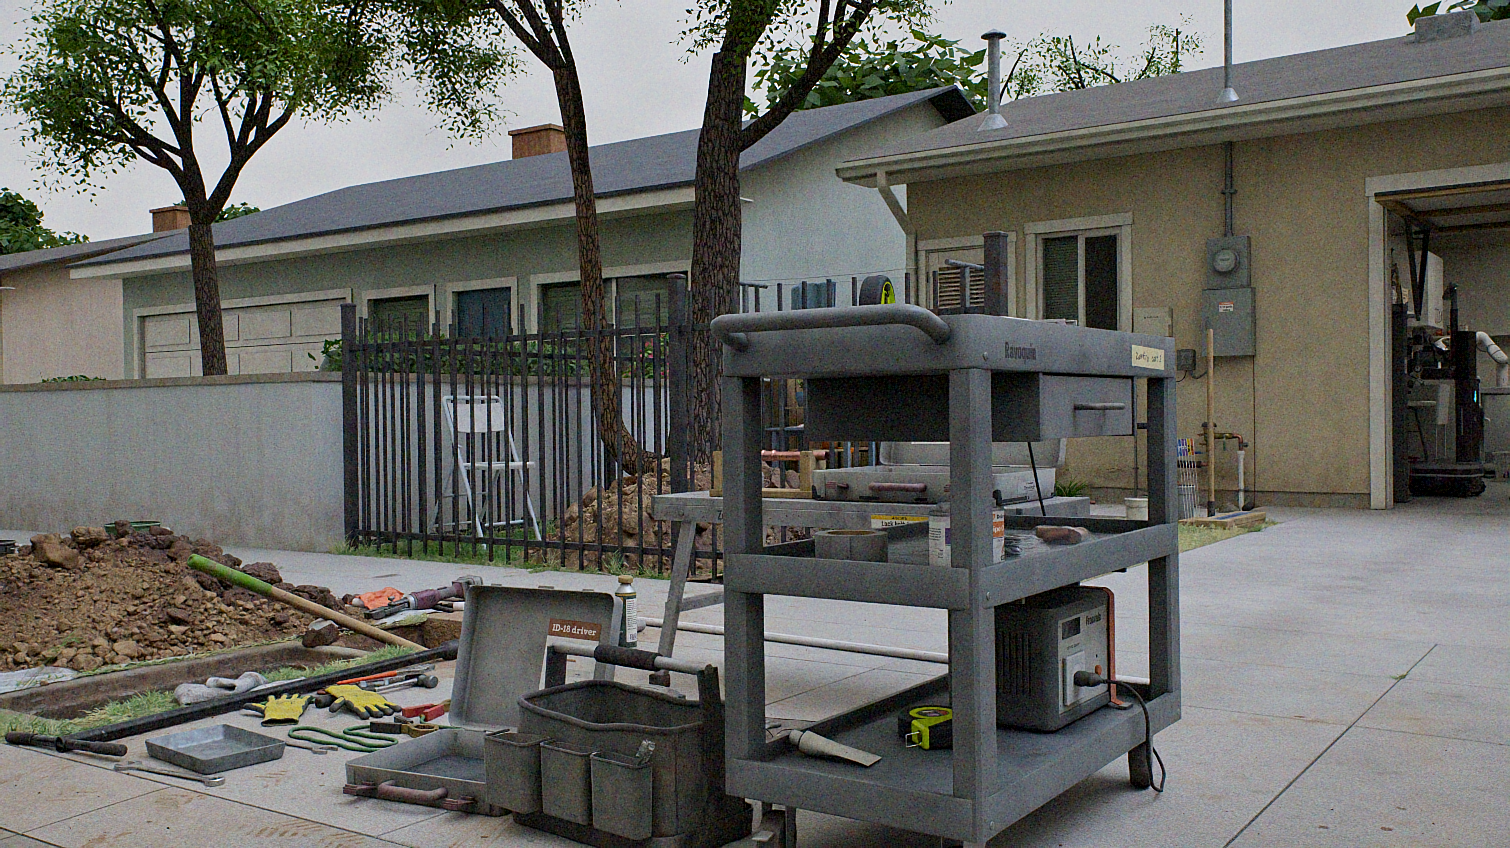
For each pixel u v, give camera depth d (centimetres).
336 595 531.0
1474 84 818.3
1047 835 221.1
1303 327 926.6
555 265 1417.7
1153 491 246.8
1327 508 916.5
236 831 230.9
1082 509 313.0
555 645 239.4
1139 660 372.8
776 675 357.0
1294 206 929.0
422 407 670.5
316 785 257.3
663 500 341.6
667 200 1261.4
